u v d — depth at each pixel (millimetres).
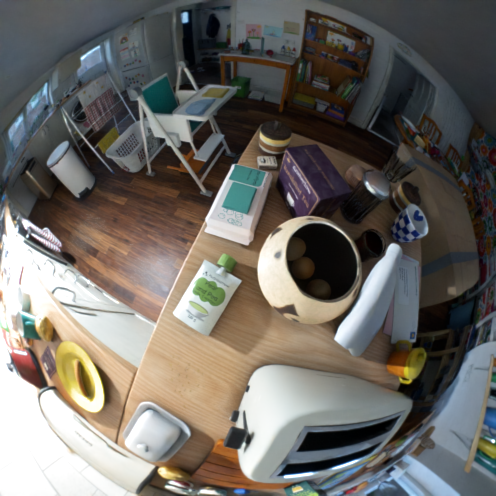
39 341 280
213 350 324
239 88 2015
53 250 943
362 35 523
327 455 105
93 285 1047
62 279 678
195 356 318
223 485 163
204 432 258
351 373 303
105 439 188
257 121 1920
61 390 236
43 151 1312
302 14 655
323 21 652
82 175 1368
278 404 160
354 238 411
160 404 277
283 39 1287
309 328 340
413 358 227
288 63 1357
